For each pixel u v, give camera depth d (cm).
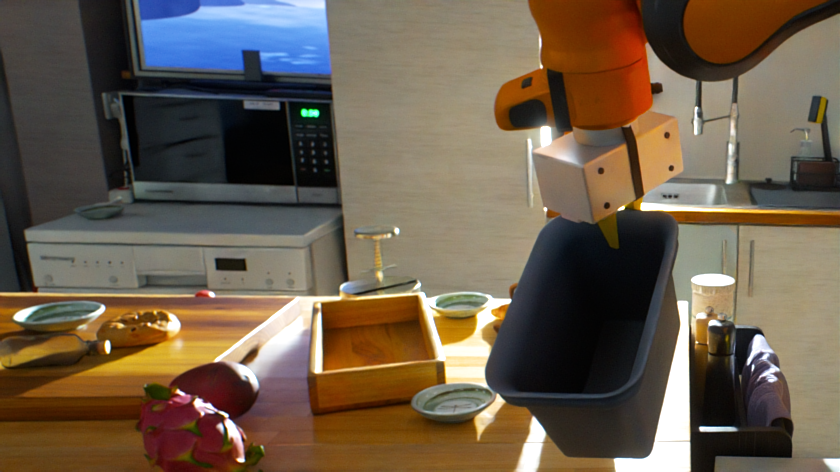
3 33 232.4
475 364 123.3
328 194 237.5
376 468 94.1
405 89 220.4
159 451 85.4
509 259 235.4
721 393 126.7
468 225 231.6
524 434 103.6
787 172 287.7
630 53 72.1
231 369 101.2
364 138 222.4
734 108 272.1
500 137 226.5
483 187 229.4
